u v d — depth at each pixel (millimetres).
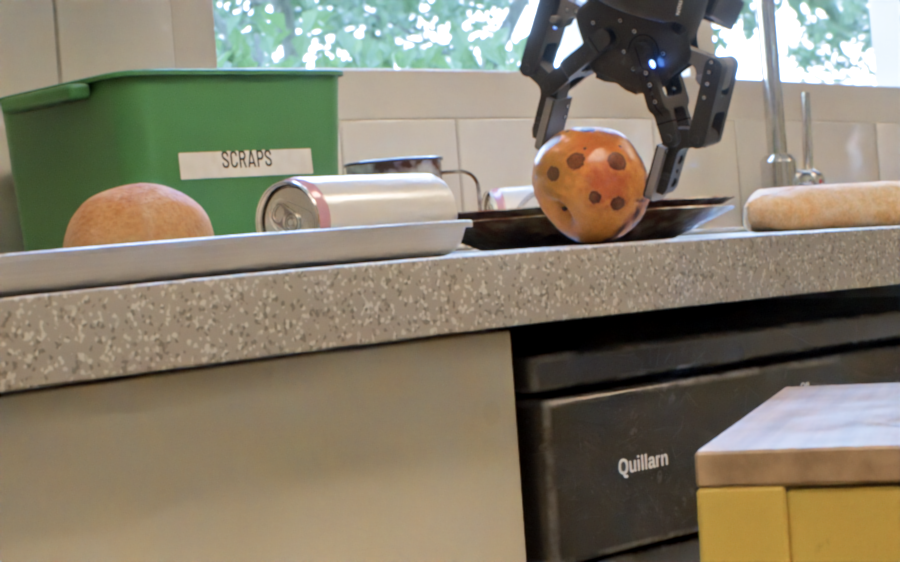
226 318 898
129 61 1587
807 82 2263
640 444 1148
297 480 987
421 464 1047
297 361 982
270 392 971
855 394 1023
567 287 1059
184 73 1352
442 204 1296
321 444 997
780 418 925
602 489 1126
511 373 1090
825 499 801
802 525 807
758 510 810
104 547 908
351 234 1023
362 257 1040
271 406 972
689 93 2105
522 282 1034
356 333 954
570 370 1110
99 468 903
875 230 1271
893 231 1287
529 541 1115
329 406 999
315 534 998
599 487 1124
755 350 1232
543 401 1093
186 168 1368
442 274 992
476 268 1009
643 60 1161
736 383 1210
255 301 909
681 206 1312
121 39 1579
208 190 1387
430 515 1054
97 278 910
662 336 1193
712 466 813
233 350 902
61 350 836
